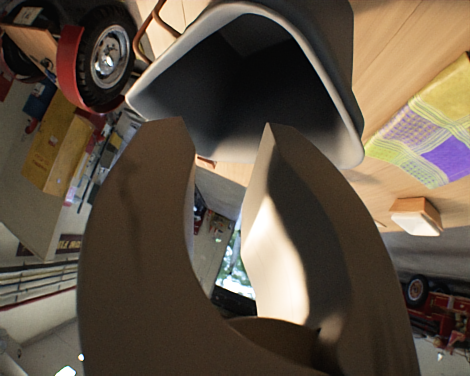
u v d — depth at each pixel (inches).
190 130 10.48
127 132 200.74
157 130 2.92
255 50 10.63
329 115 6.38
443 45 5.50
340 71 3.95
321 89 6.84
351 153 5.48
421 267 197.82
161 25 4.55
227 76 11.13
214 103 10.94
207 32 3.93
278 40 9.43
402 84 8.22
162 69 5.85
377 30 6.76
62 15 63.09
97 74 56.09
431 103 7.40
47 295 185.46
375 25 6.63
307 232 2.57
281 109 7.96
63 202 111.96
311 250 2.50
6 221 106.10
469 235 82.29
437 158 10.10
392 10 5.72
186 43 4.21
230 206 371.88
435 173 11.30
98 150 229.84
